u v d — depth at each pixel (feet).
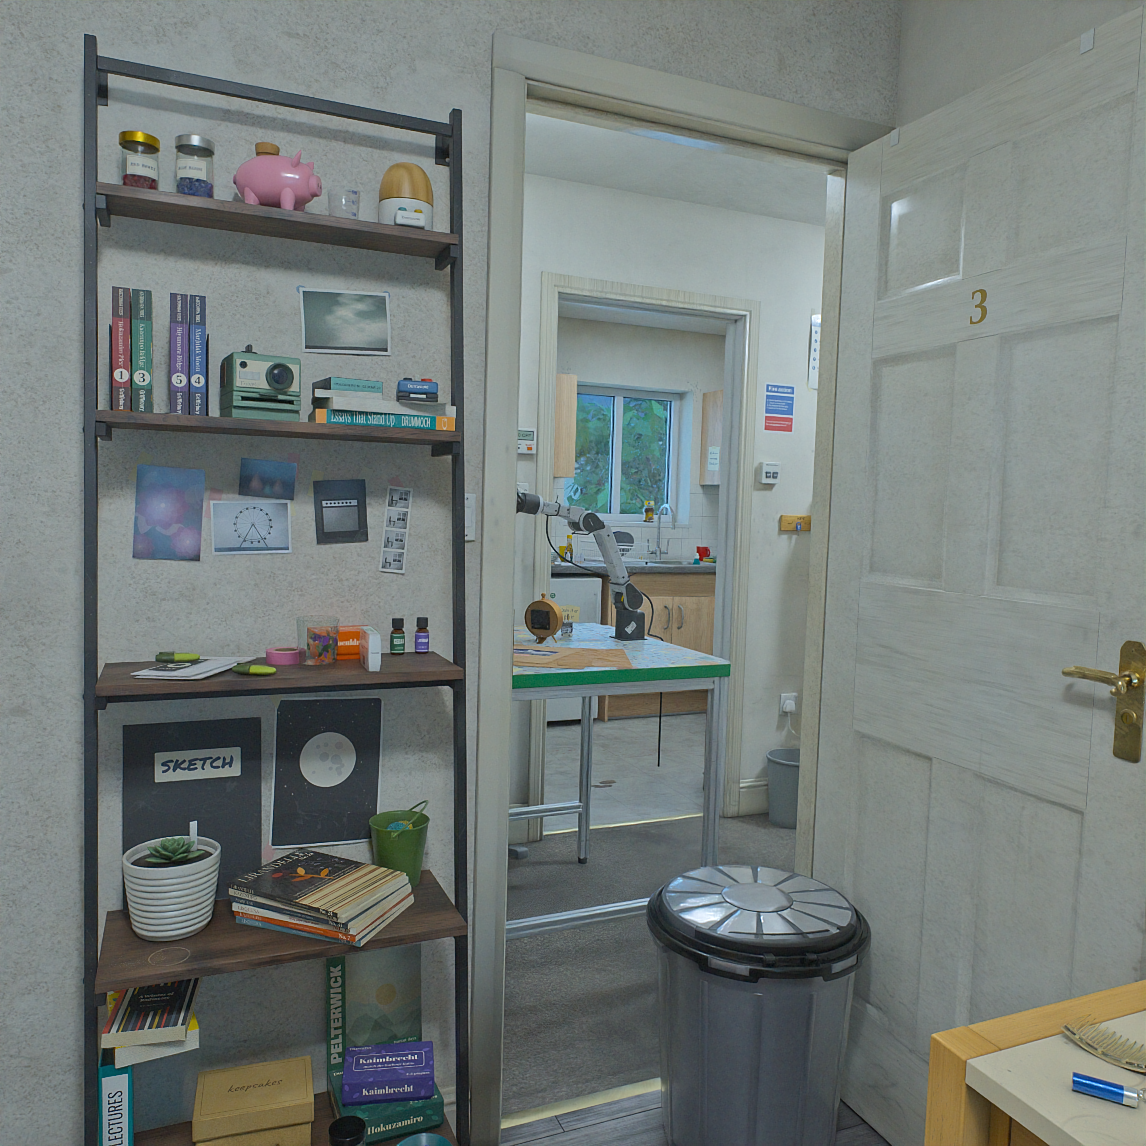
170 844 4.643
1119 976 4.543
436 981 5.685
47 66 4.517
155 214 4.578
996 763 5.227
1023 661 5.058
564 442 17.814
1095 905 4.661
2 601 4.620
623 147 9.801
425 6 5.200
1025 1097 2.621
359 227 4.743
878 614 6.108
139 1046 4.361
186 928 4.562
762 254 11.965
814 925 5.653
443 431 4.871
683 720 17.990
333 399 4.599
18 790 4.713
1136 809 4.461
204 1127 4.633
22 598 4.653
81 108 4.587
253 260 4.952
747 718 12.441
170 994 4.664
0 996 4.755
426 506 5.427
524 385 10.836
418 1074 5.078
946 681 5.567
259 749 5.112
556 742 16.038
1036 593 5.019
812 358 12.375
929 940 5.697
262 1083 4.925
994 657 5.238
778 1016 5.424
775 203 11.439
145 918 4.504
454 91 5.301
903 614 5.897
